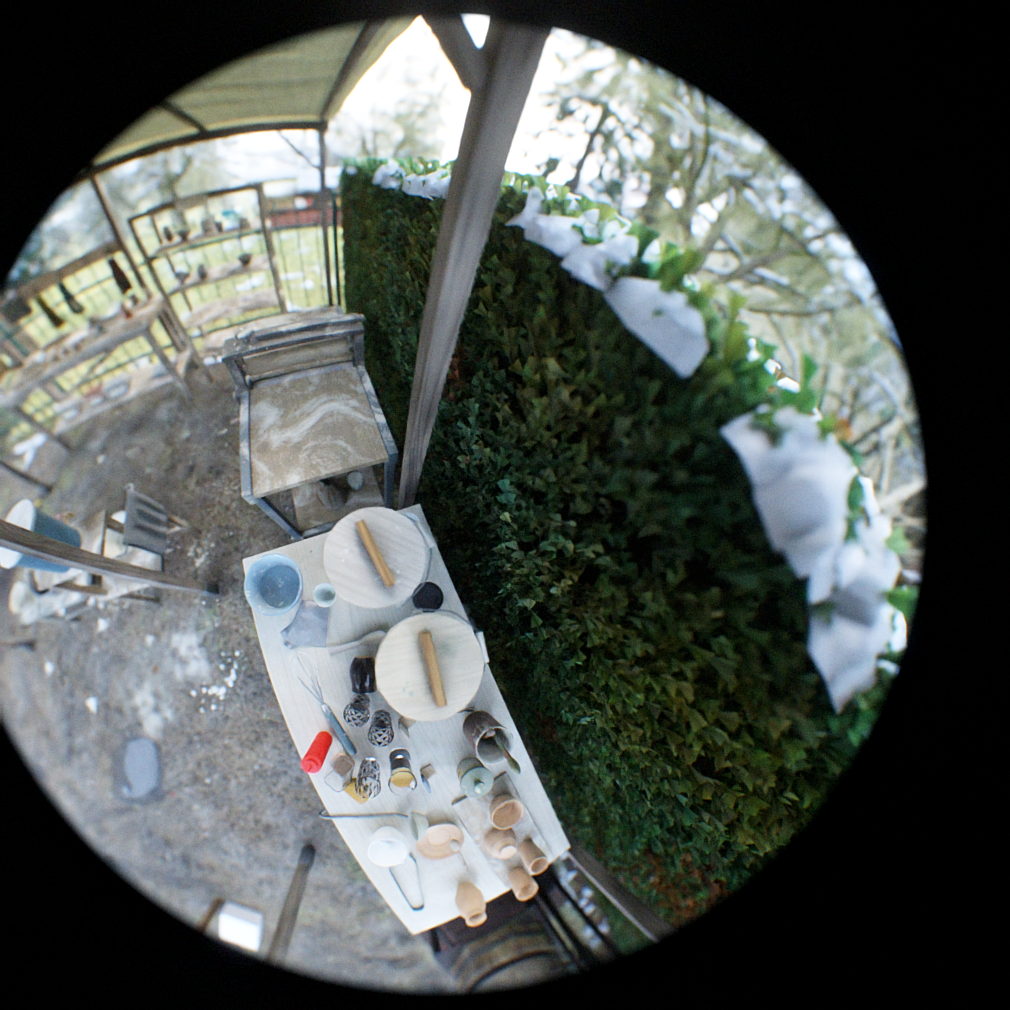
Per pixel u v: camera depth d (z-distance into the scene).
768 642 0.200
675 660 0.338
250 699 1.078
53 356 0.675
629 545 0.629
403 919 0.303
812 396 0.115
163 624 1.091
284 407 0.976
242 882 0.490
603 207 0.242
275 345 0.834
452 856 0.459
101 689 0.757
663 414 0.311
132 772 0.608
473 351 0.700
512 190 0.313
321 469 0.895
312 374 1.101
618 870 0.436
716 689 0.269
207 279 1.171
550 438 0.569
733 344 0.172
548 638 0.841
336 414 1.009
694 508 0.295
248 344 0.807
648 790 0.357
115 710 0.743
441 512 1.332
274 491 0.838
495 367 0.613
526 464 0.627
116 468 1.356
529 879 0.376
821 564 0.116
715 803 0.200
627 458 0.381
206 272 1.156
